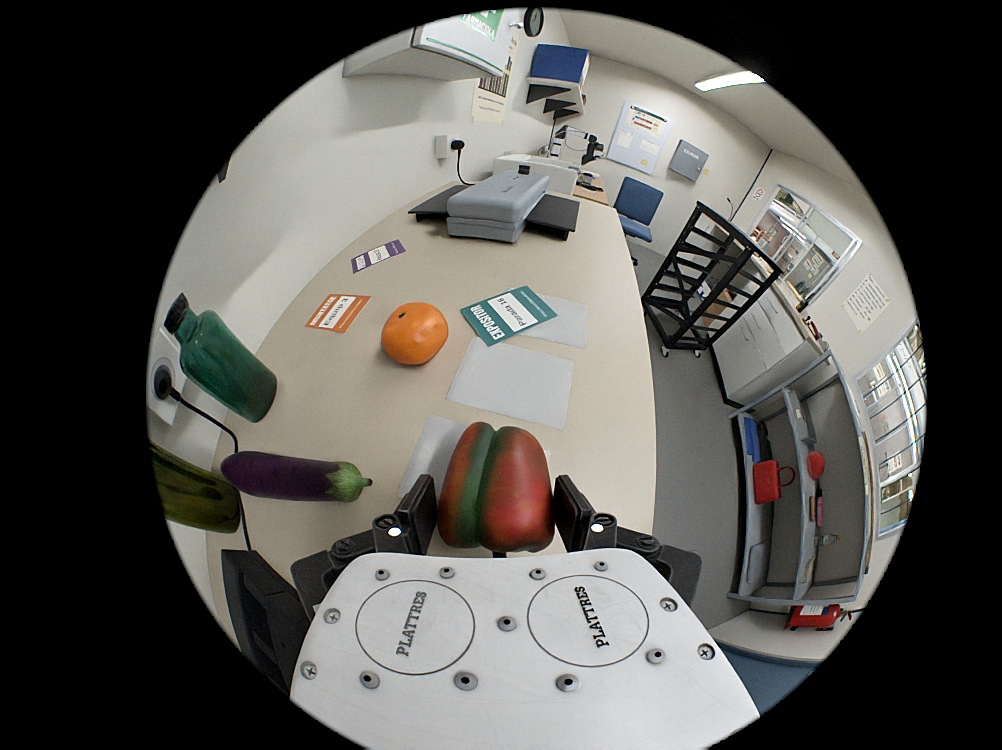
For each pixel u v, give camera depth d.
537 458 0.132
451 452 0.184
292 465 0.113
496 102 0.414
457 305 0.259
